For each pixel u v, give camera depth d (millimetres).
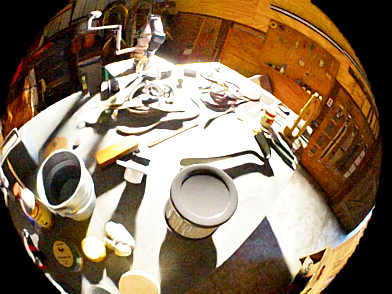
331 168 1599
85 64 1926
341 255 436
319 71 1236
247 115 769
